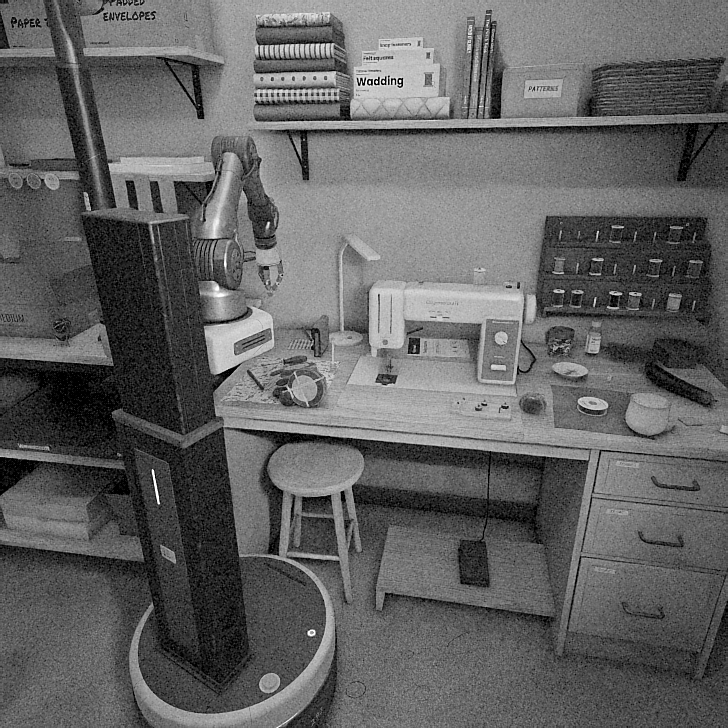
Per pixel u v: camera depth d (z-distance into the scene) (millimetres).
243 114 1735
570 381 1566
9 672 1579
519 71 1379
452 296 1471
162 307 914
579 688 1514
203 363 1014
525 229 1714
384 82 1452
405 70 1428
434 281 1832
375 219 1787
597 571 1458
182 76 1725
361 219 1796
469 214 1727
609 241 1624
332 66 1454
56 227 2014
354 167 1735
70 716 1459
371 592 1819
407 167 1706
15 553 2011
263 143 1758
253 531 1807
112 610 1767
